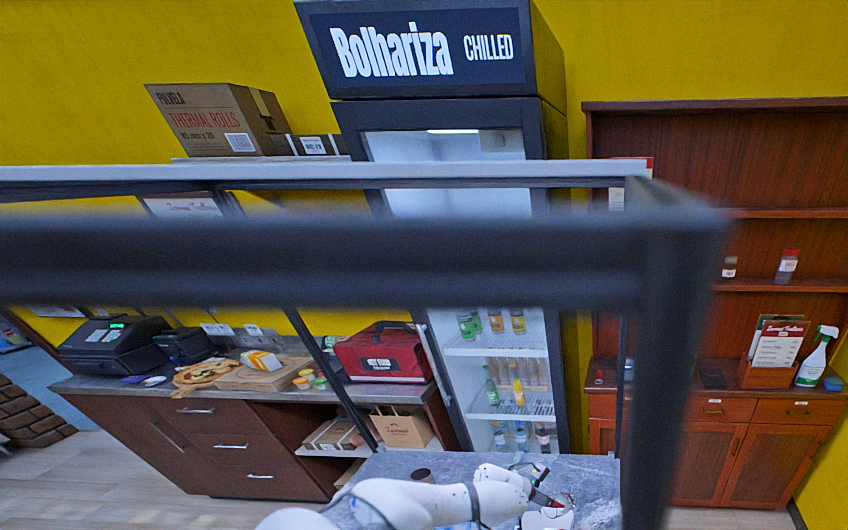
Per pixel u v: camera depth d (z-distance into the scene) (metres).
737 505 2.245
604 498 1.397
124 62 1.290
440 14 0.808
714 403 1.712
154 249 0.117
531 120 0.921
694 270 0.114
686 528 2.231
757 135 1.294
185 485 2.267
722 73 1.213
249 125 1.185
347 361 1.653
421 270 0.124
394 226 0.109
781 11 1.113
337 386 1.374
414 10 0.806
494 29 0.818
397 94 0.905
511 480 0.803
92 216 0.112
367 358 1.634
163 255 0.119
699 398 1.698
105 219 0.112
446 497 0.617
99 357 1.753
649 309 0.124
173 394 1.625
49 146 1.481
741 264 1.595
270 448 1.962
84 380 1.782
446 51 0.847
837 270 1.586
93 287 0.127
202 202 1.577
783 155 1.328
